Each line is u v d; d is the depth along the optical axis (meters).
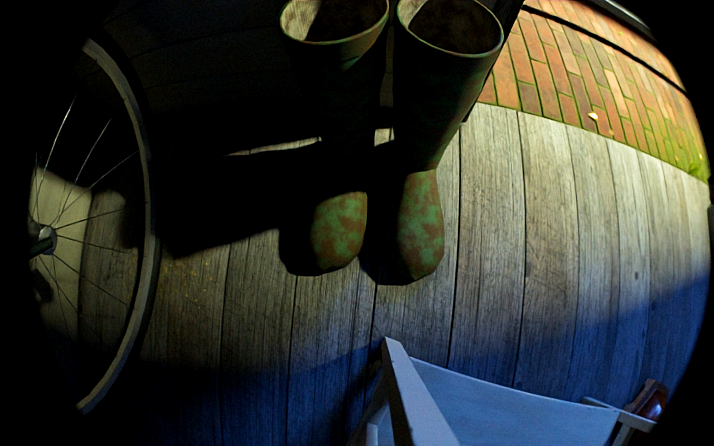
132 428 0.477
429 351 0.532
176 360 0.524
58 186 0.446
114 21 0.281
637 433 0.406
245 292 0.555
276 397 0.514
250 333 0.539
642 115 0.649
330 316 0.546
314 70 0.264
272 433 0.497
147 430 0.480
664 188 0.598
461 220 0.580
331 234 0.500
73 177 0.501
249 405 0.509
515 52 0.673
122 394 0.497
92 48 0.248
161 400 0.502
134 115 0.417
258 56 0.460
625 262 0.557
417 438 0.132
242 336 0.538
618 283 0.548
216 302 0.550
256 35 0.405
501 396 0.376
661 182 0.601
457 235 0.575
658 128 0.641
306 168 0.603
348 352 0.533
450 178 0.596
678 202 0.589
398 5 0.245
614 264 0.557
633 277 0.550
